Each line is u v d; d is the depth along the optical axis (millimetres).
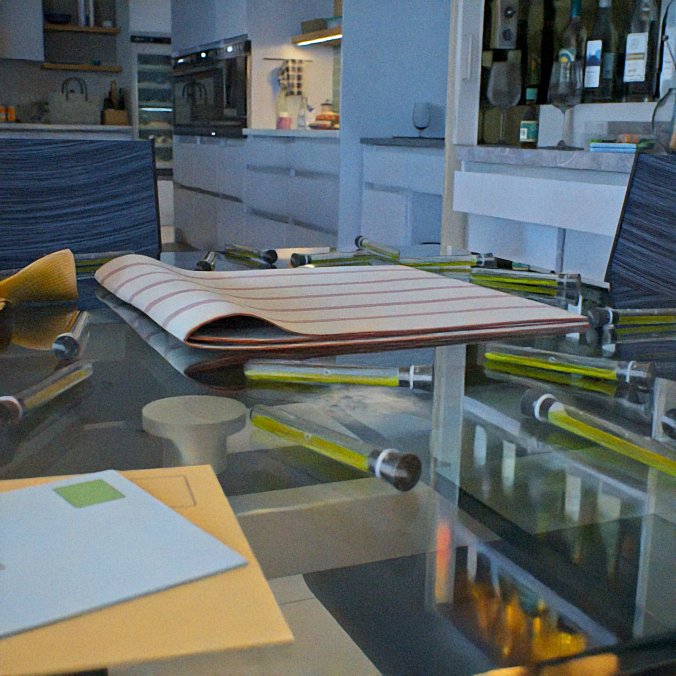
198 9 6685
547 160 2366
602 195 2185
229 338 698
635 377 614
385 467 430
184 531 370
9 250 1373
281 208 5420
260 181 5720
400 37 4629
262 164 5668
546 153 2368
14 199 1376
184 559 346
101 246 1410
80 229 1404
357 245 1318
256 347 701
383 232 4494
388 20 4587
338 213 4693
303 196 5101
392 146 4455
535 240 2532
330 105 6027
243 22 5819
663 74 2383
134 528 372
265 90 5934
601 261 2292
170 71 9102
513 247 2627
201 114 6785
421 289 949
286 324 750
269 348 701
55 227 1395
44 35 8704
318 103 6088
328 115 5731
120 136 8565
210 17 6437
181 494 412
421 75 4714
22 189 1380
